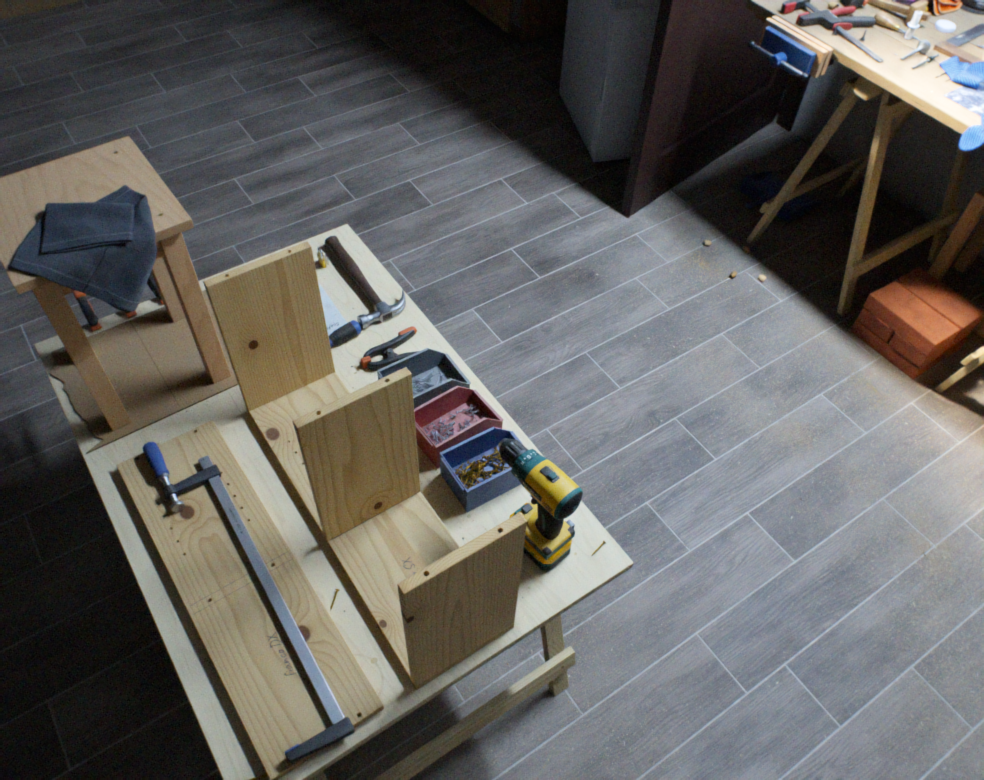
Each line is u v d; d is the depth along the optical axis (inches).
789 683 75.41
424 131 128.64
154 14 149.04
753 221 117.34
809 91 125.97
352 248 80.59
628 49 110.29
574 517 62.28
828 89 123.09
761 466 90.54
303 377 67.74
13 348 97.83
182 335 72.46
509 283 107.57
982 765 71.42
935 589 81.85
